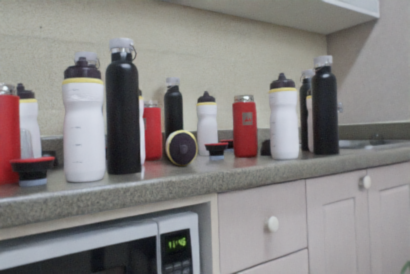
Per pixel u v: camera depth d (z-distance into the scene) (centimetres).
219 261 70.7
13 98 62.1
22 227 50.3
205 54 145.1
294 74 176.9
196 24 143.0
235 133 99.3
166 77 134.1
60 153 109.0
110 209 55.2
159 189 59.9
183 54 139.0
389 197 109.6
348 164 92.3
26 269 52.3
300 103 119.0
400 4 158.8
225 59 151.3
